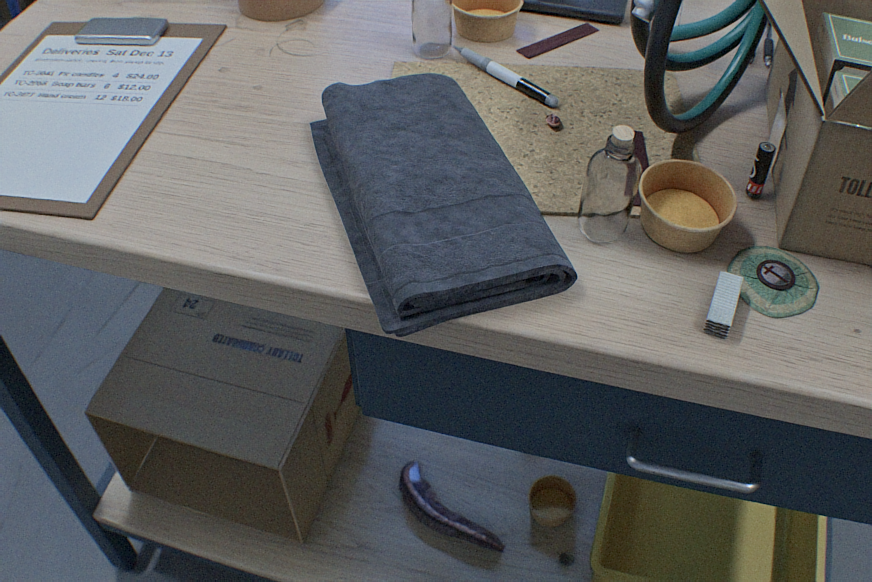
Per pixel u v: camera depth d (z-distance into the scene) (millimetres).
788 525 1178
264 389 1123
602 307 588
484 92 768
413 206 615
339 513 1231
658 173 638
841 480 624
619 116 739
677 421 630
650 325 576
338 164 691
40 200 681
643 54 701
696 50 827
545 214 656
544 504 1226
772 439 612
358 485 1264
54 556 1407
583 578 1149
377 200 611
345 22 874
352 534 1207
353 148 656
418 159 650
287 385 1127
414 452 1303
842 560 1363
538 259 577
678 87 772
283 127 744
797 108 615
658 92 627
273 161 711
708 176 633
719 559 1152
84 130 746
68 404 1641
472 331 589
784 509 1201
